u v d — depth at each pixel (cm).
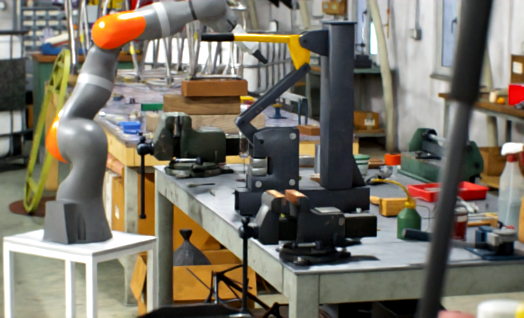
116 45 513.9
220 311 243.4
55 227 503.6
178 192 554.6
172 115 570.4
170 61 1126.5
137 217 704.1
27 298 720.0
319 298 395.4
